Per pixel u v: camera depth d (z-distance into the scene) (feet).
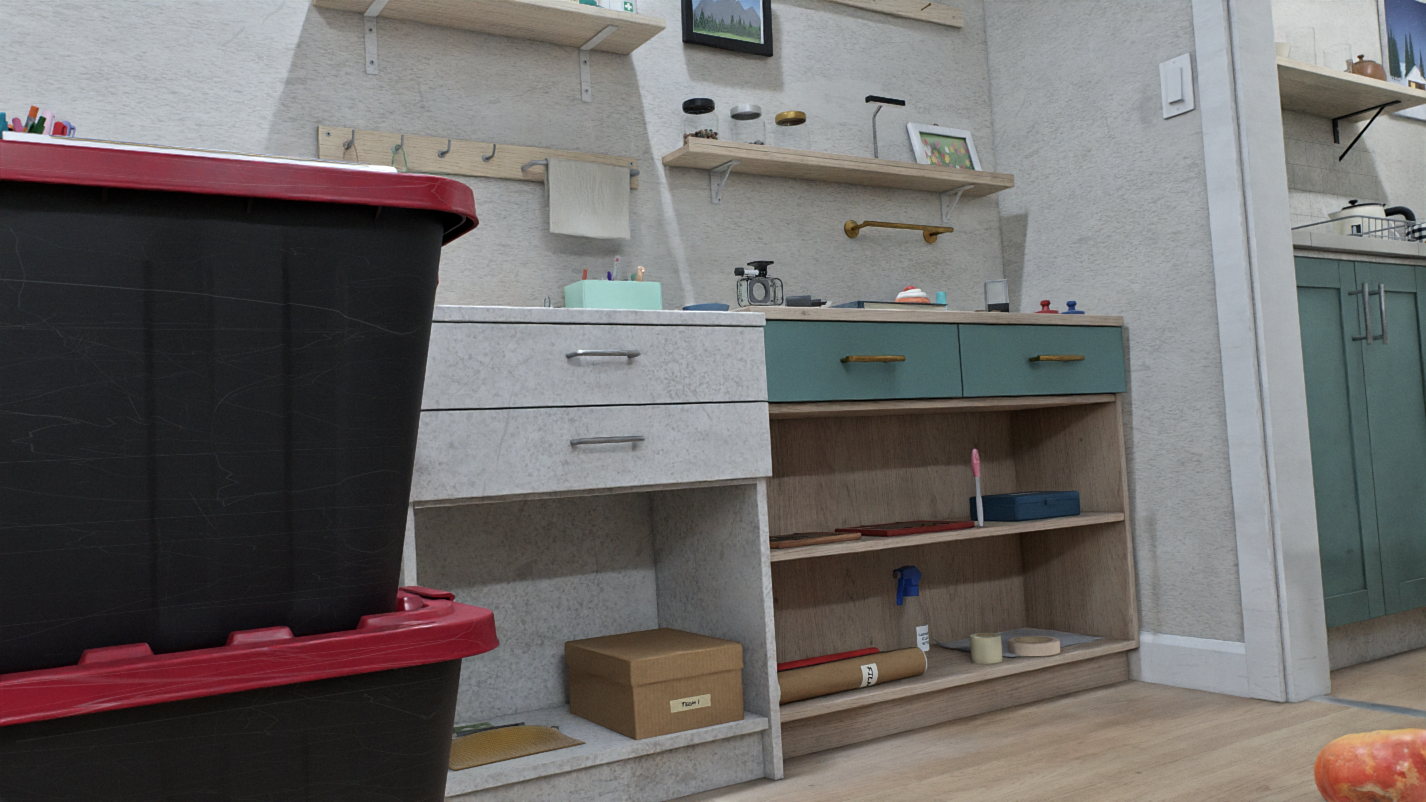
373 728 3.076
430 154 6.415
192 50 5.837
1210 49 7.236
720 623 6.312
